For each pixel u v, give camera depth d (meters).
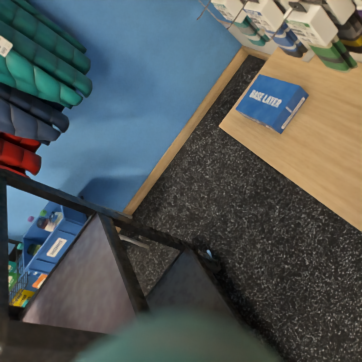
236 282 1.594
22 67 1.276
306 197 1.510
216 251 1.750
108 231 1.225
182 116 2.238
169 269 1.650
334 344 1.219
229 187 1.862
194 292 1.483
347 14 0.907
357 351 1.165
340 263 1.305
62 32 1.584
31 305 1.420
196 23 1.996
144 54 1.962
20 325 0.676
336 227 1.368
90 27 1.797
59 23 1.738
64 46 1.516
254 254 1.583
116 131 2.111
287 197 1.578
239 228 1.703
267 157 1.345
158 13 1.892
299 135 1.279
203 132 2.220
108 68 1.922
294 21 0.917
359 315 1.199
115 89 1.990
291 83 1.318
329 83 1.278
